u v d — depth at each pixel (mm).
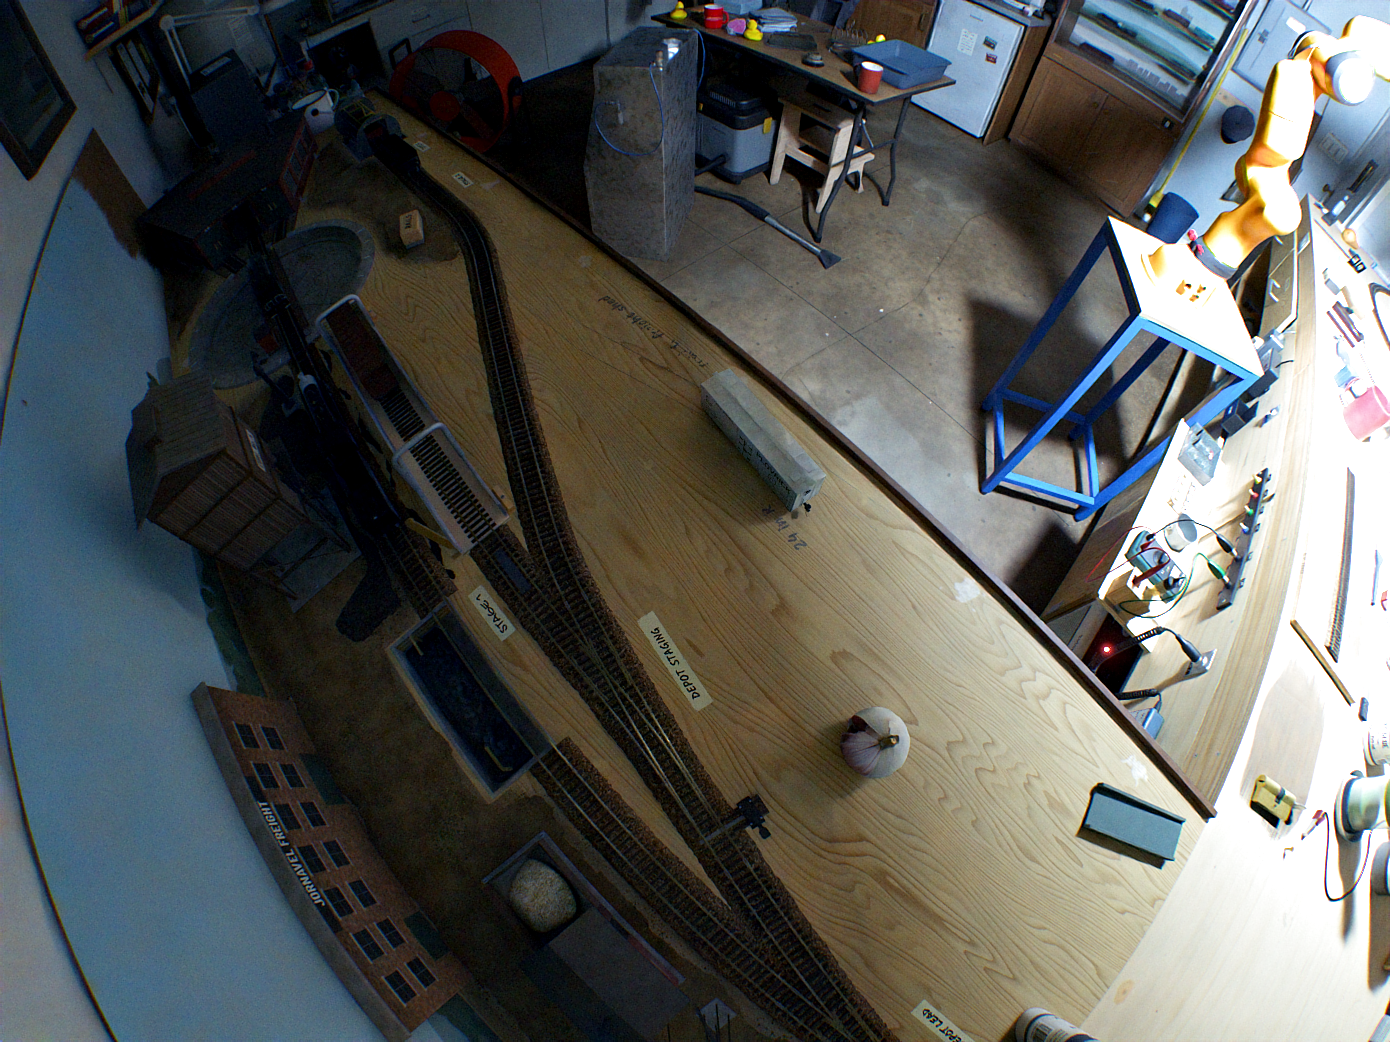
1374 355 824
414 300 621
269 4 893
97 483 295
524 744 413
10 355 213
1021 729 442
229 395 550
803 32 1832
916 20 2525
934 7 2382
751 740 433
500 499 501
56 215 316
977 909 372
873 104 1539
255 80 1395
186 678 302
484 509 498
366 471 462
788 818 406
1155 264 996
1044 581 1632
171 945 136
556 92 2857
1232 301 1033
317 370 561
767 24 1776
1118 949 345
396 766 397
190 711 284
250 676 398
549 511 501
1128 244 1058
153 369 501
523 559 483
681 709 441
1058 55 2206
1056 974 340
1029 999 331
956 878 385
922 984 343
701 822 396
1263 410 911
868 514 526
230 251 661
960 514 1718
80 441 287
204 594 398
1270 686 458
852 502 531
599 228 2028
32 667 150
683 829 395
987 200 2552
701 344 604
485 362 577
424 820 381
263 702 364
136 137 744
